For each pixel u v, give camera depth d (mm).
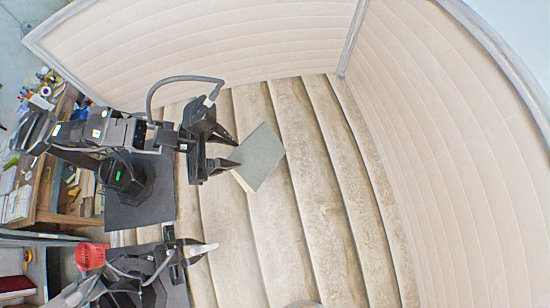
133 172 535
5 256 575
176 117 742
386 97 562
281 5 467
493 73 206
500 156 236
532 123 163
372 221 621
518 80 156
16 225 551
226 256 582
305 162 683
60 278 1010
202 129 237
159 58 529
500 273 240
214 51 583
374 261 579
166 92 694
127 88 589
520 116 181
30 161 681
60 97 839
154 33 434
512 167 214
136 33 407
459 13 206
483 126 261
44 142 195
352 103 771
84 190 1158
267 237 603
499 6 307
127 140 214
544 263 150
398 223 618
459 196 356
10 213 532
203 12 429
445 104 343
